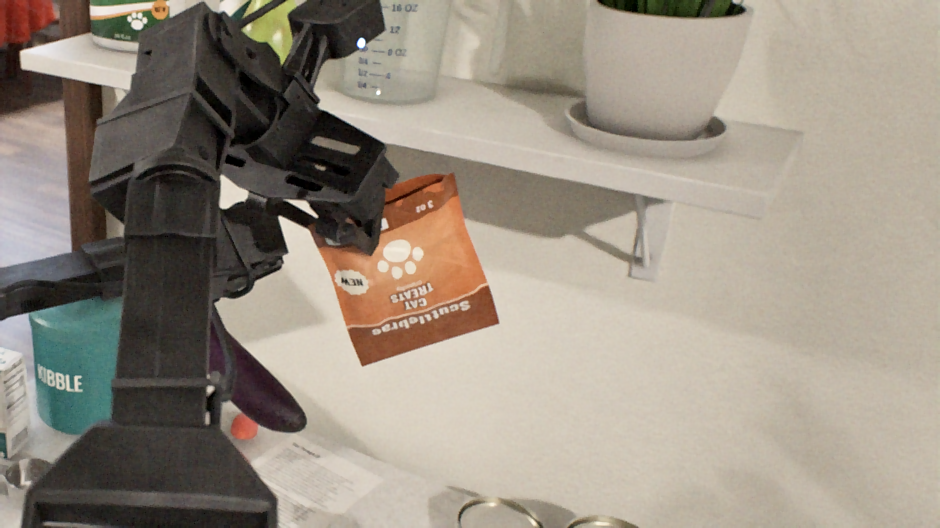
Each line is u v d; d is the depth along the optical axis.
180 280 0.453
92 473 0.394
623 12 0.695
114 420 0.413
